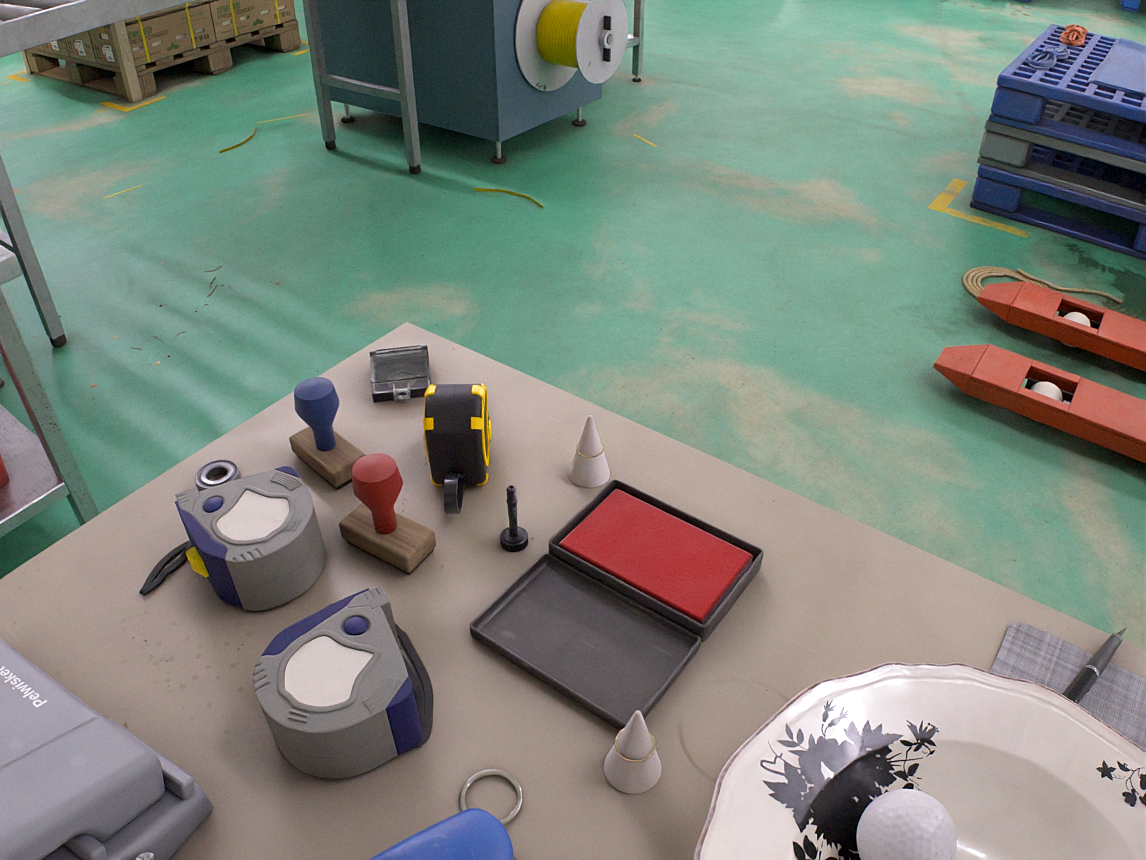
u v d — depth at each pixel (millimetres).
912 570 517
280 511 498
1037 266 2400
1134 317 2182
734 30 4518
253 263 2433
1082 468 1705
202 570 490
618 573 501
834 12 4944
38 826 313
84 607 497
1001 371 1833
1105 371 1981
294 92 3724
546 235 2538
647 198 2742
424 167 2972
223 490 512
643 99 3545
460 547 537
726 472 590
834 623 486
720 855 339
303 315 2200
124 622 489
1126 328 1979
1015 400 1783
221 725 436
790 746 380
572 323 2152
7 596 502
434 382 675
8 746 387
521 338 2100
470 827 336
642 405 1886
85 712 417
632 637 478
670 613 478
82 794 334
